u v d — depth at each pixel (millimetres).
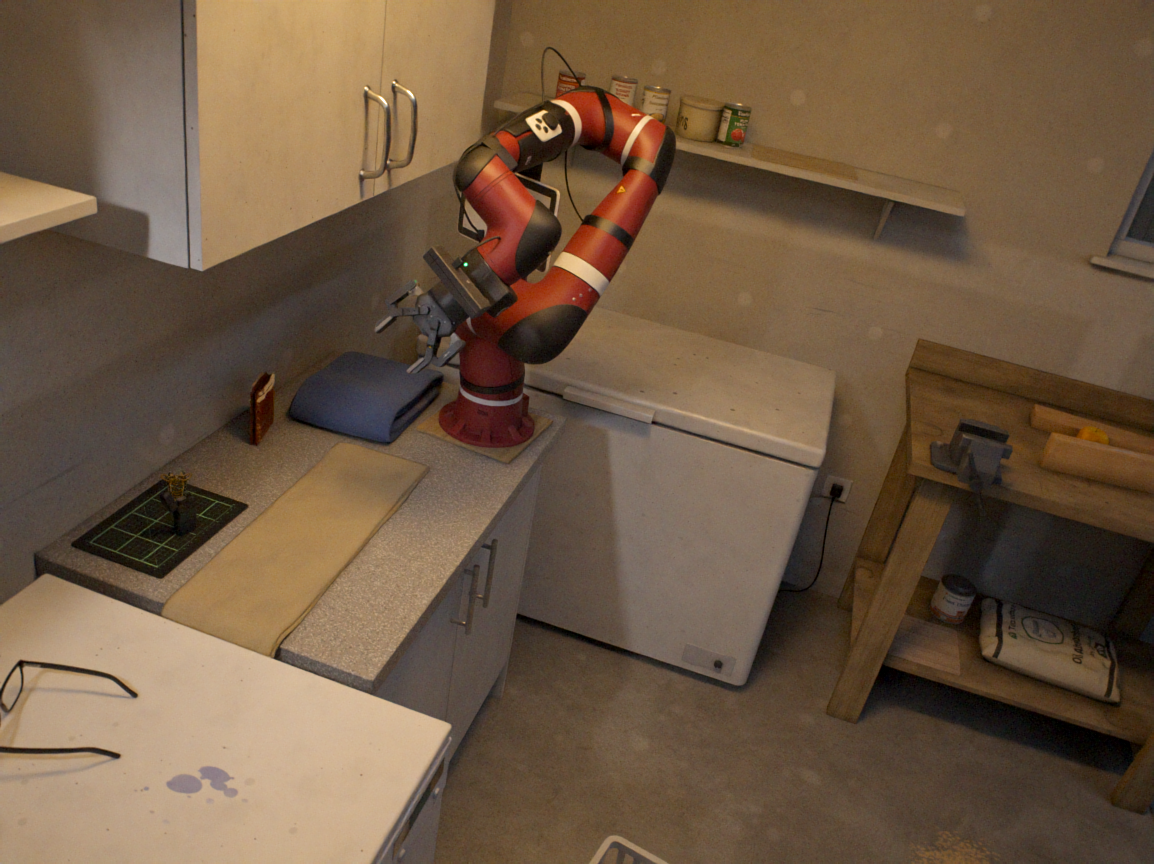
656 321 3023
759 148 2622
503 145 1492
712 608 2643
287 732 1172
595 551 2674
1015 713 2887
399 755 1171
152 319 1586
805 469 2375
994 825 2478
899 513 2998
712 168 2764
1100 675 2623
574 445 2542
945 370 2798
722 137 2563
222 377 1843
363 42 1365
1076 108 2423
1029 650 2676
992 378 2767
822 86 2580
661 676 2783
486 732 2484
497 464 1931
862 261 2754
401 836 1123
